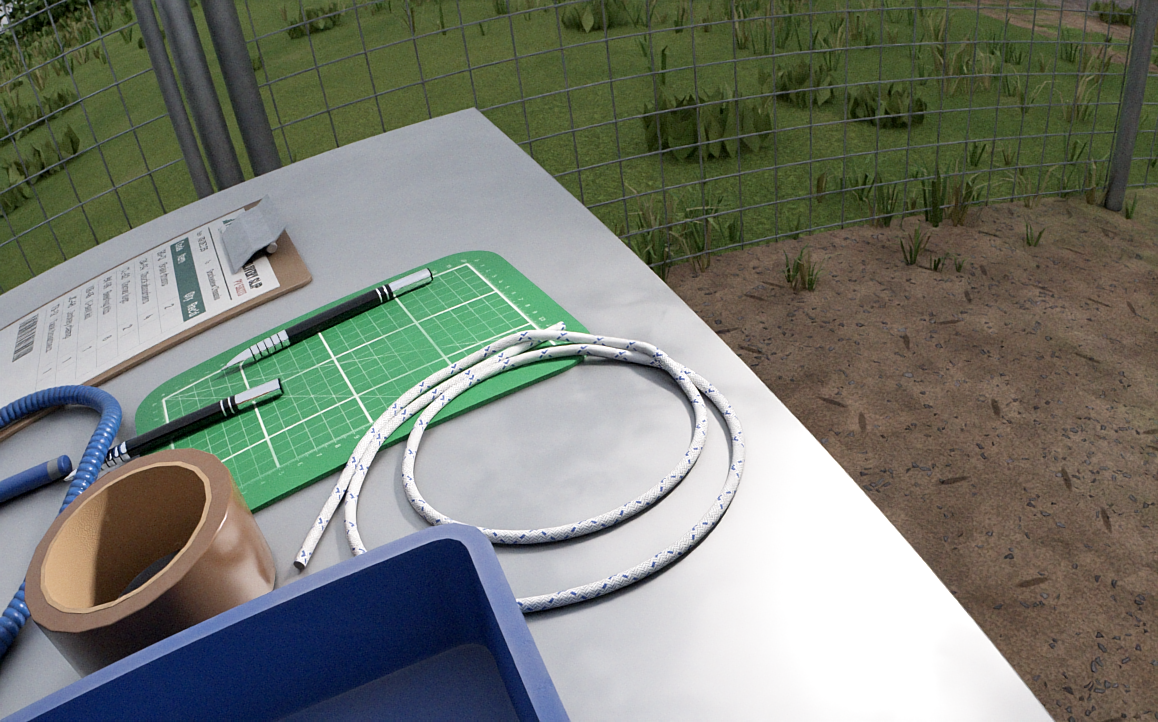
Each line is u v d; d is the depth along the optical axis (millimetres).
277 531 370
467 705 305
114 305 542
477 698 306
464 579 297
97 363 488
